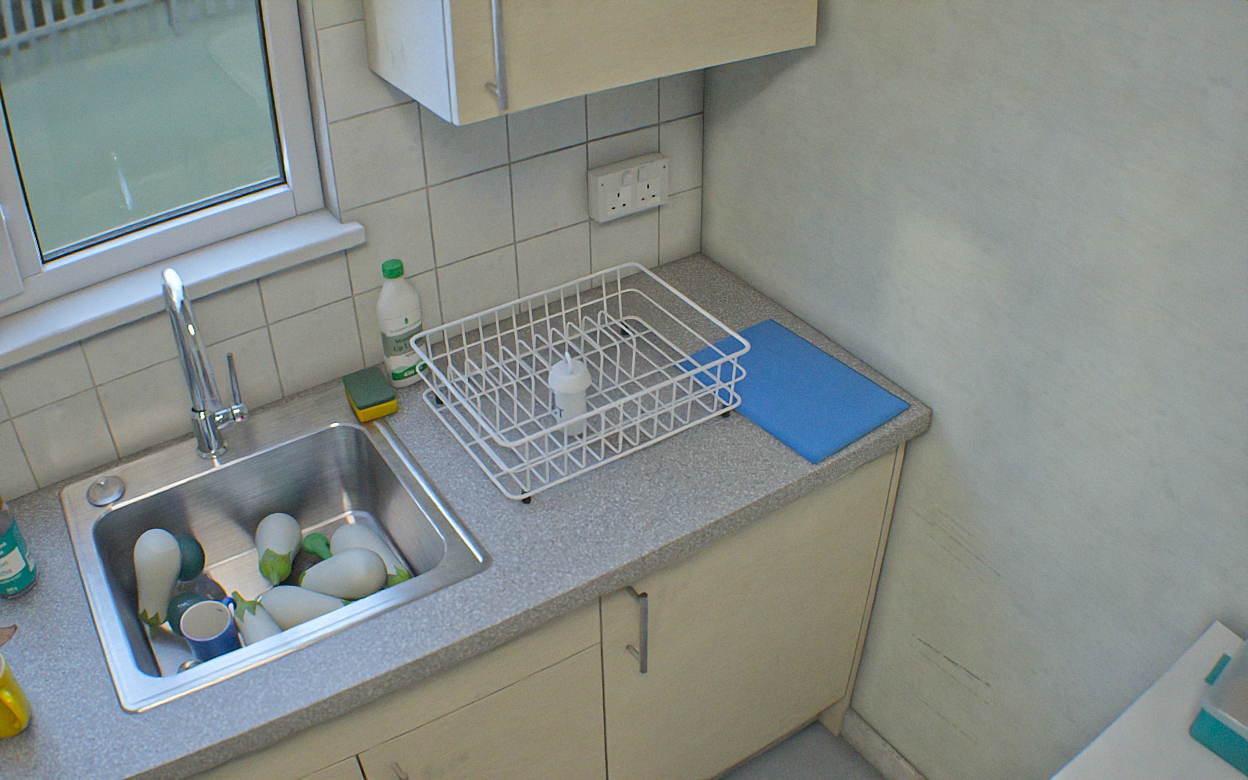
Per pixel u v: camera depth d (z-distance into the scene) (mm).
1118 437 1325
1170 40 1055
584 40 1334
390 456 1573
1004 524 1578
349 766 1345
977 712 1768
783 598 1741
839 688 2057
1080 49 1176
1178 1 1024
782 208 1813
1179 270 1157
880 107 1524
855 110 1573
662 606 1554
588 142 1806
